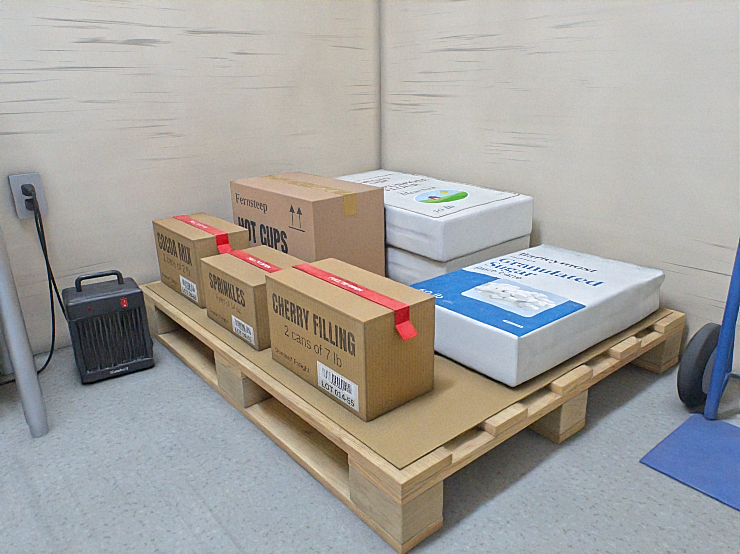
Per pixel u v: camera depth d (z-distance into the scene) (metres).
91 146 1.629
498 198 1.714
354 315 1.009
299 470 1.157
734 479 1.108
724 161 1.381
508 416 1.071
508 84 1.787
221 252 1.562
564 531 0.995
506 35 1.754
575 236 1.727
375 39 2.163
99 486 1.128
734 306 1.192
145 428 1.309
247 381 1.320
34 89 1.512
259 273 1.359
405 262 1.687
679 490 1.089
